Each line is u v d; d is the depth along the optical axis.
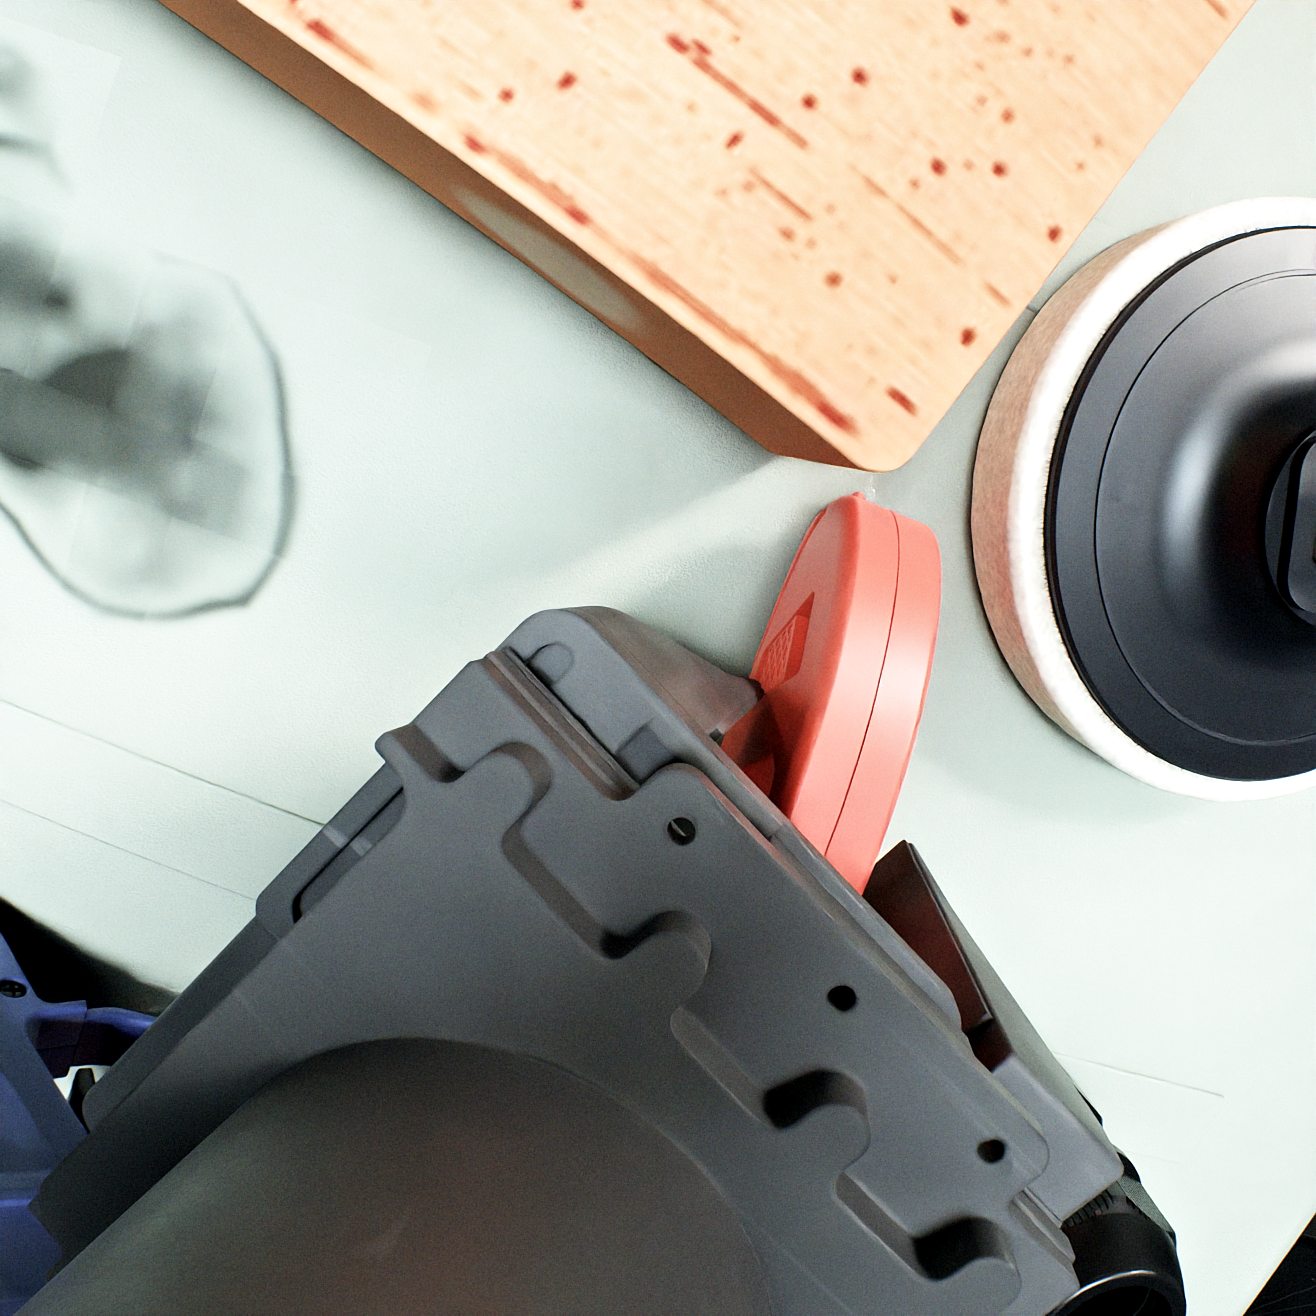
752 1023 0.080
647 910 0.081
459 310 0.181
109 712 0.195
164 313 0.177
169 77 0.167
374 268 0.178
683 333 0.125
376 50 0.110
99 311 0.176
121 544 0.187
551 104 0.113
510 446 0.187
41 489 0.183
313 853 0.099
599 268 0.122
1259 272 0.159
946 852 0.212
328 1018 0.081
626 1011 0.076
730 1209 0.075
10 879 0.202
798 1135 0.074
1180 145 0.179
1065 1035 0.225
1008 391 0.180
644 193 0.116
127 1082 0.112
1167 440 0.165
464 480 0.188
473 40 0.111
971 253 0.119
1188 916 0.220
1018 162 0.117
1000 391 0.183
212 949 0.208
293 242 0.176
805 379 0.123
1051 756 0.208
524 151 0.114
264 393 0.182
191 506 0.186
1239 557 0.163
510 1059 0.077
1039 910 0.217
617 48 0.112
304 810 0.202
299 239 0.176
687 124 0.114
